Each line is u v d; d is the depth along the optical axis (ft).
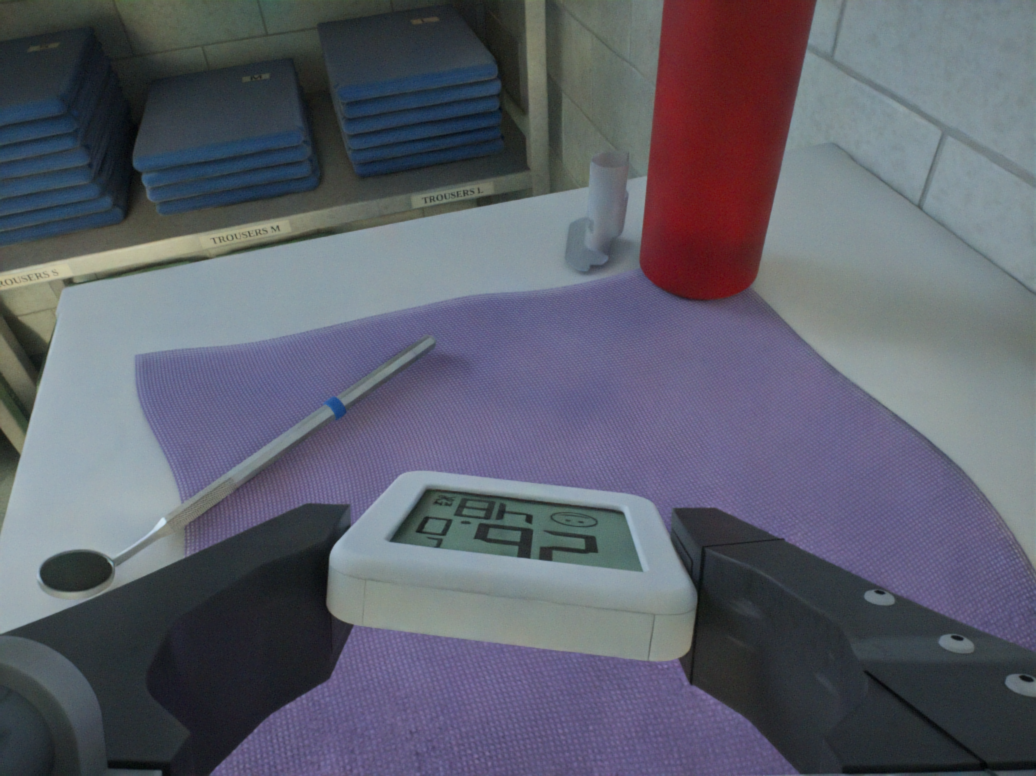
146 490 0.882
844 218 1.253
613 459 0.881
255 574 0.366
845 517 0.805
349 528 0.464
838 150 1.433
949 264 1.144
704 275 1.053
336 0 3.733
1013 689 0.263
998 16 1.047
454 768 0.634
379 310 1.120
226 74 3.523
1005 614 0.710
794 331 1.034
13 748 0.188
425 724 0.663
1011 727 0.241
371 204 3.115
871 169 1.387
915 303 1.077
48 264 2.878
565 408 0.947
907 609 0.329
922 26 1.186
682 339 1.034
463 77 3.052
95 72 3.175
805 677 0.338
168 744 0.228
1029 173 1.062
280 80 3.423
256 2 3.635
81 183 2.885
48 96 2.688
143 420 0.970
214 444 0.925
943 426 0.899
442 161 3.289
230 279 1.200
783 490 0.836
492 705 0.673
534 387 0.978
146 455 0.923
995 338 1.013
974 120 1.133
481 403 0.960
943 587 0.736
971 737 0.236
